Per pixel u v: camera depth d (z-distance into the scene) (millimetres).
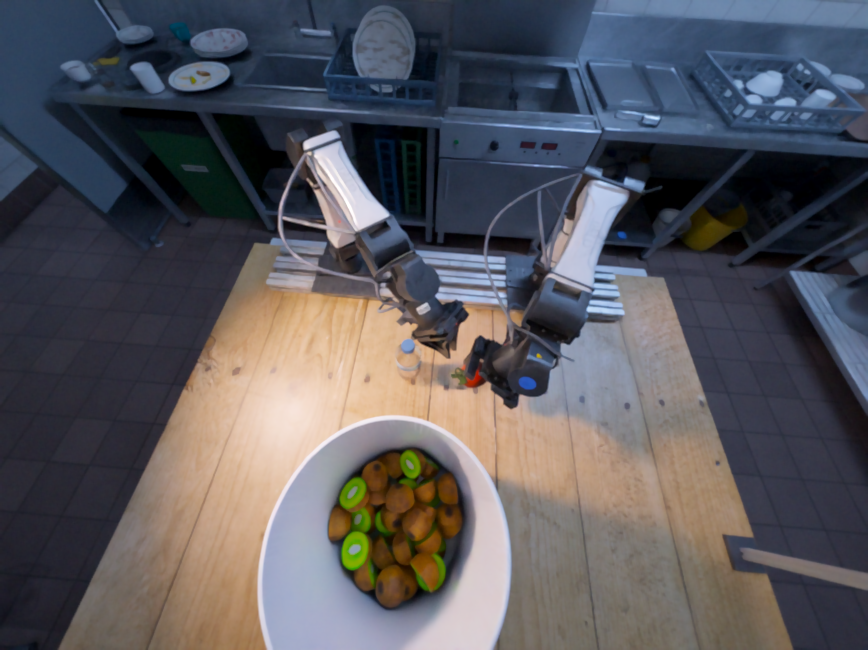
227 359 832
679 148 2140
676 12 1547
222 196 2055
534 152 1470
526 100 1833
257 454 721
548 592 613
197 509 666
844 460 1534
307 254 975
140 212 1996
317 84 1789
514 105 1529
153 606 589
